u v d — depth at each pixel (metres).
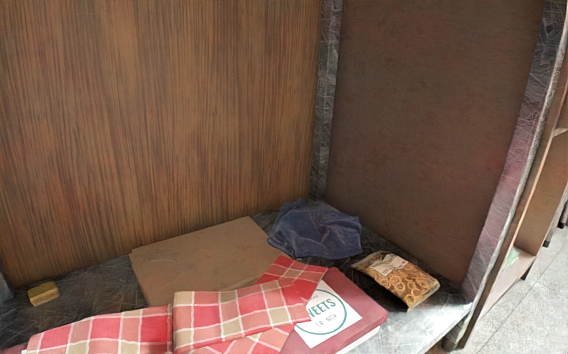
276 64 0.817
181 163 0.764
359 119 0.861
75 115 0.592
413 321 0.602
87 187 0.654
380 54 0.759
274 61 0.810
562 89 0.474
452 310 0.628
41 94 0.543
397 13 0.694
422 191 0.749
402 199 0.802
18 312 0.555
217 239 0.764
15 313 0.552
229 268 0.672
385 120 0.791
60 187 0.621
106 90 0.610
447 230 0.715
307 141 0.979
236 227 0.814
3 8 0.454
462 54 0.600
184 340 0.494
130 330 0.516
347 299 0.583
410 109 0.727
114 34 0.581
